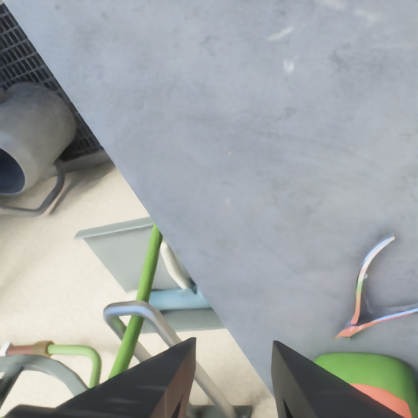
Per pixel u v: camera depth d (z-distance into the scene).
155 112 0.306
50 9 0.280
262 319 0.411
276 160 0.306
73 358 0.854
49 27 0.287
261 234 0.349
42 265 1.127
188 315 0.801
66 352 0.803
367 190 0.303
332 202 0.316
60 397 0.799
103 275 0.995
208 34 0.266
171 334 0.540
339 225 0.326
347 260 0.344
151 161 0.332
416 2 0.230
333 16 0.244
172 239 0.376
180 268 0.757
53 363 0.532
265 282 0.381
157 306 0.798
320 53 0.257
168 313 0.825
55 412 0.087
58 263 1.103
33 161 1.172
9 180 1.282
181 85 0.290
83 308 0.944
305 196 0.318
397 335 0.381
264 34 0.258
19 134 1.156
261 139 0.299
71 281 1.029
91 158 1.377
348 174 0.300
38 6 0.281
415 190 0.295
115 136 0.327
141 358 0.580
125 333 0.547
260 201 0.331
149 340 0.806
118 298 0.920
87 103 0.315
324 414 0.104
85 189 1.317
